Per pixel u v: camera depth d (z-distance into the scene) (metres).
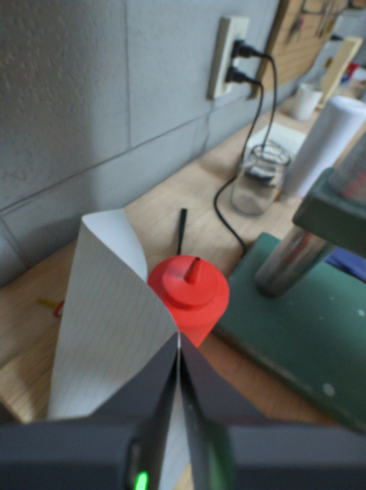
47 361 0.217
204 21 0.340
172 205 0.442
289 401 0.255
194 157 0.561
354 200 0.176
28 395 0.199
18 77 0.196
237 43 0.391
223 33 0.376
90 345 0.165
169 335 0.131
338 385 0.245
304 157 0.405
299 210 0.200
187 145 0.500
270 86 0.663
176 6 0.286
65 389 0.170
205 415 0.060
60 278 0.314
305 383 0.242
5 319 0.271
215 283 0.145
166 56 0.317
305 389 0.241
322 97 0.918
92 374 0.164
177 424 0.149
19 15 0.176
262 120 0.789
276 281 0.275
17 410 0.192
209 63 0.406
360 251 0.190
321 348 0.268
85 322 0.170
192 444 0.075
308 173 0.414
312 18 0.644
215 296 0.151
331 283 0.333
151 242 0.376
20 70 0.194
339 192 0.182
